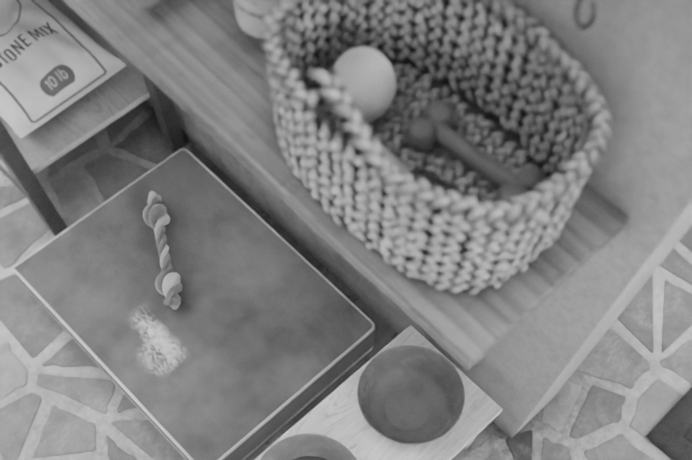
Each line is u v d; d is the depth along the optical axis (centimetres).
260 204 140.3
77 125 129.3
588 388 130.8
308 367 121.2
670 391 130.9
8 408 126.4
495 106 68.6
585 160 55.3
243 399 119.1
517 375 108.6
